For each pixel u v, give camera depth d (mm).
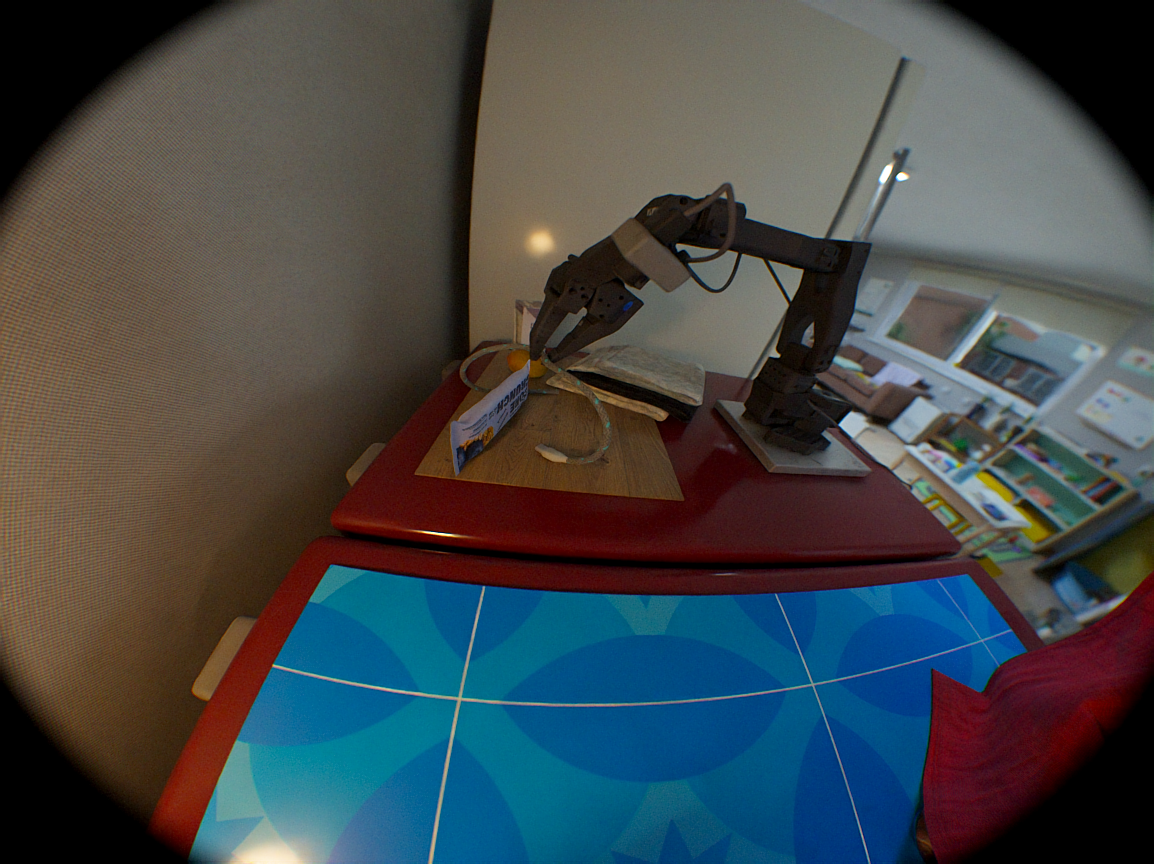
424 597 154
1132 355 1019
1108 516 1126
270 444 235
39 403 72
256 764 70
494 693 119
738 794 87
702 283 201
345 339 313
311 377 274
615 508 239
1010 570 1309
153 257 108
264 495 232
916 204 1567
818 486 303
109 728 74
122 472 116
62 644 70
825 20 201
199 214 123
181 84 69
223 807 51
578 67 292
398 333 429
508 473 251
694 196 429
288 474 261
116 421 111
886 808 72
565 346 249
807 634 160
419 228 398
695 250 495
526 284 547
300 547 282
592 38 260
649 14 230
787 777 92
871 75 249
